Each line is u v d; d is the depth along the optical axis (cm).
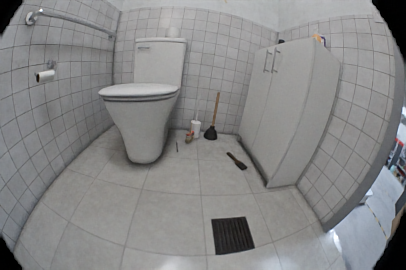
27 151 19.9
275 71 58.8
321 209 39.7
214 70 101.8
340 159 35.6
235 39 88.3
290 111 50.3
